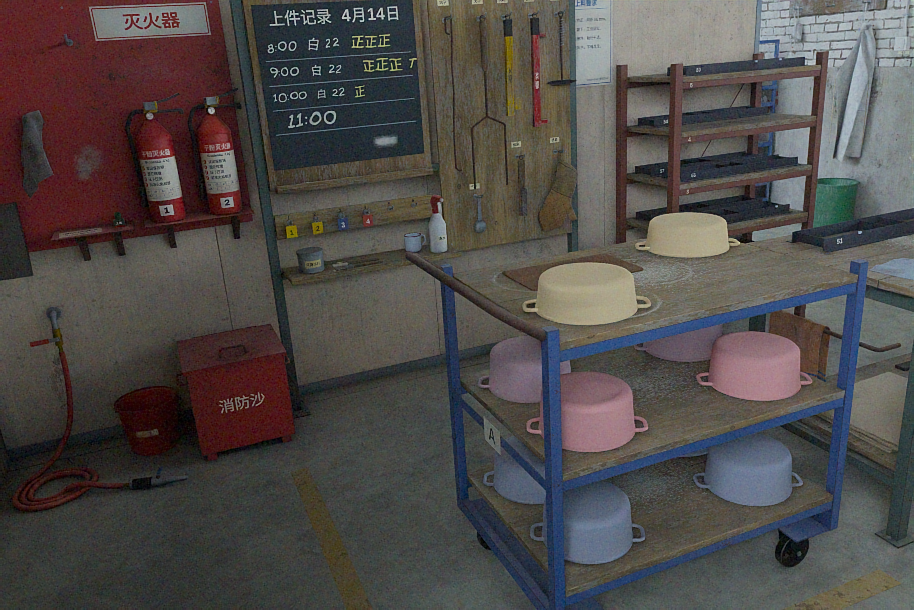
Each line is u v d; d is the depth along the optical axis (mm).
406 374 3719
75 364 3138
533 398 2034
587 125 3763
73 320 3088
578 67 3647
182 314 3251
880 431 2414
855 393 2673
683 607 2078
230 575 2337
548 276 1750
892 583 2113
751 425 1888
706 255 2119
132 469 3003
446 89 3234
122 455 3119
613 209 3962
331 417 3325
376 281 3557
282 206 3288
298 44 2947
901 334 3788
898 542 2269
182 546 2496
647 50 3776
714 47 3926
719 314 1742
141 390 3218
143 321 3196
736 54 3992
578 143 3771
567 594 1800
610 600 2123
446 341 2170
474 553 2361
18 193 2870
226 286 3291
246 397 3011
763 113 3909
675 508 2079
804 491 2115
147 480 2845
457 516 2555
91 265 3056
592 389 1839
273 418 3081
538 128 3455
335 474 2866
